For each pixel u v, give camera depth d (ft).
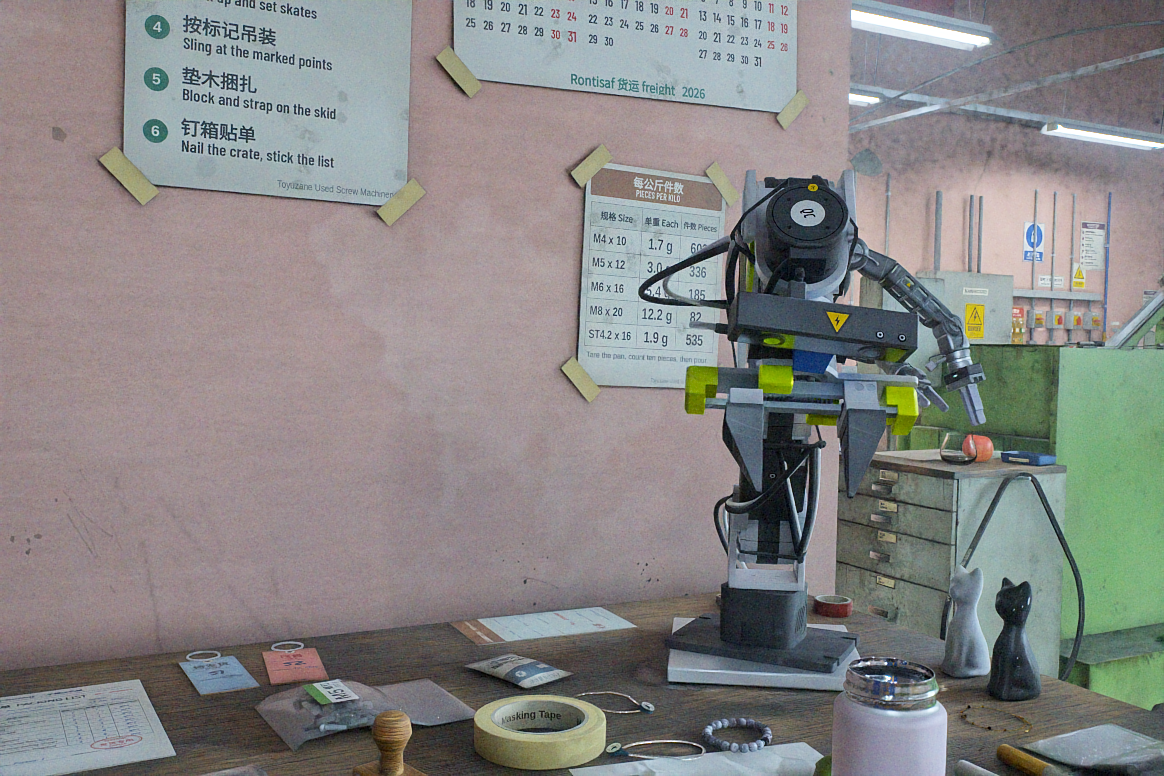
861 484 10.233
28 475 3.470
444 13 4.034
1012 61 26.962
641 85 4.426
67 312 3.498
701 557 4.701
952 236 26.322
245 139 3.715
